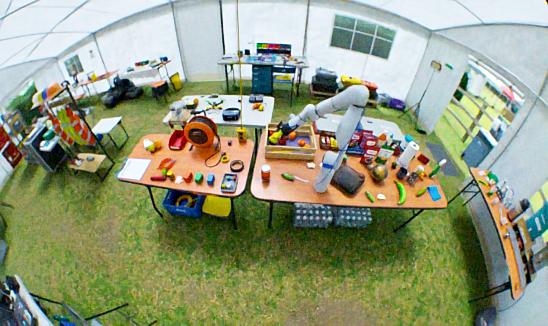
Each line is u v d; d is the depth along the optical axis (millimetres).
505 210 997
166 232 1714
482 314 697
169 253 1561
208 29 3211
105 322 941
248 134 2785
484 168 1590
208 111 1890
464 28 1441
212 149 1493
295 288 1420
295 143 1546
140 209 1864
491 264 1101
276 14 2917
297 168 1376
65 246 1342
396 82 3606
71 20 1574
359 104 792
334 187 1266
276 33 3241
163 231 1718
